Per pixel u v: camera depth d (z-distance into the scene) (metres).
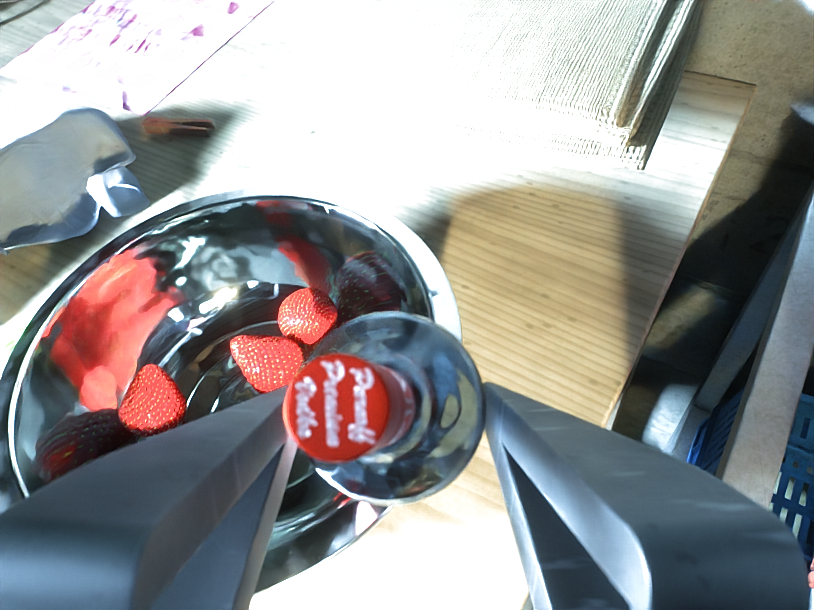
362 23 0.502
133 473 0.085
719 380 0.802
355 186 0.523
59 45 0.728
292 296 0.409
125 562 0.067
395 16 0.494
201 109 0.617
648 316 0.413
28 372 0.351
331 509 0.356
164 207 0.537
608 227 0.463
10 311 0.487
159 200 0.543
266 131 0.582
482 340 0.418
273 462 0.124
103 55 0.701
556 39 0.423
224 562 0.107
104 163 0.553
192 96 0.632
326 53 0.492
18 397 0.339
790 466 0.635
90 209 0.534
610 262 0.443
